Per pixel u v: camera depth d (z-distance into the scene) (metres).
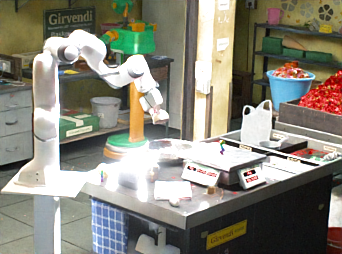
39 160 3.777
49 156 3.771
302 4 8.210
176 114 8.042
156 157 4.262
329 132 5.195
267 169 4.340
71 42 3.657
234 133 4.958
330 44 8.074
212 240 3.862
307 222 4.491
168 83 7.735
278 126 5.444
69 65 7.213
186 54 5.411
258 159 4.024
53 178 3.801
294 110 5.348
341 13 7.927
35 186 3.776
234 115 8.634
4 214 5.797
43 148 3.755
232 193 3.873
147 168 3.997
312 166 4.402
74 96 7.737
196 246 3.787
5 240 5.342
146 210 3.739
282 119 5.427
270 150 4.617
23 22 7.118
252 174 3.968
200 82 5.344
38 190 3.736
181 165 4.277
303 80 5.590
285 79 5.585
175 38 7.868
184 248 3.769
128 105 8.302
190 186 3.954
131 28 6.914
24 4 7.086
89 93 7.871
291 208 4.335
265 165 4.367
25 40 7.175
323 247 4.683
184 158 4.052
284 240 4.353
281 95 5.667
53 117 3.662
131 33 6.745
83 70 6.975
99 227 4.040
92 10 7.658
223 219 3.899
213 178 3.913
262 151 4.656
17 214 5.799
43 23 7.276
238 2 8.753
